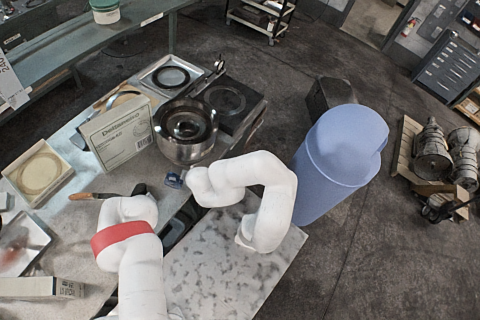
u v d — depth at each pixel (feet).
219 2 12.139
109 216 1.463
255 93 4.017
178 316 2.389
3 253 2.164
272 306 5.162
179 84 3.983
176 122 3.071
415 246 6.692
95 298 2.222
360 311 5.412
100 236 1.342
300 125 8.279
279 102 8.672
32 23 4.643
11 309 1.924
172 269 2.854
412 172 7.819
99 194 2.775
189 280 2.828
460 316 5.695
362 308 5.460
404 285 5.965
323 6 12.930
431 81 11.314
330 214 6.705
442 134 7.657
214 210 3.371
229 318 2.685
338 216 6.721
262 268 3.081
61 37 2.144
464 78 10.197
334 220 6.630
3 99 1.630
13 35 4.393
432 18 10.272
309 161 4.447
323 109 7.700
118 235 1.371
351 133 3.737
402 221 7.079
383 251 6.407
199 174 2.267
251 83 8.917
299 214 5.674
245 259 3.102
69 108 6.779
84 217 2.627
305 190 4.923
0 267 2.083
